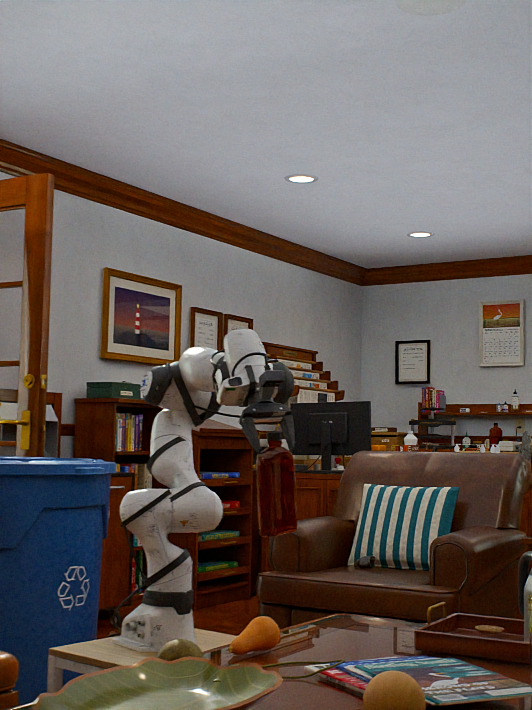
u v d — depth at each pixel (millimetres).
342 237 7263
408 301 8419
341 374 8293
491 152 5100
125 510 2477
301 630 2284
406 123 4663
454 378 8151
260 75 4086
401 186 5801
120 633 2609
